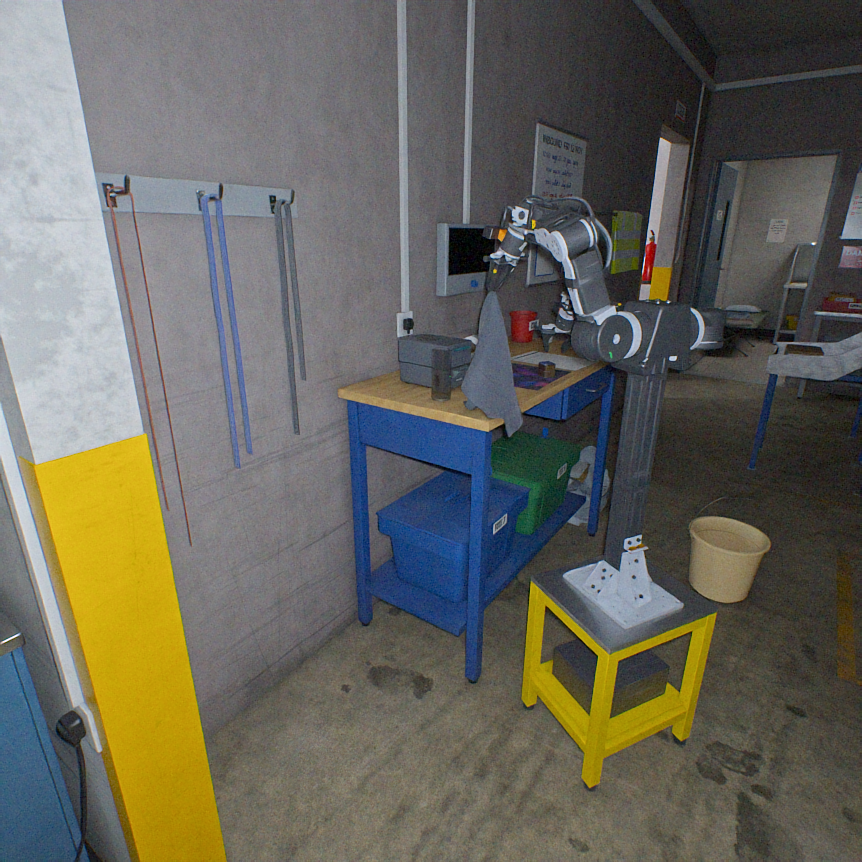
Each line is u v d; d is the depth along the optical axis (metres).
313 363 1.608
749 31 4.254
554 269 2.857
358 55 1.515
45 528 0.731
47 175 0.639
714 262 5.861
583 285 1.086
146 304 1.175
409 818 1.352
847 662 1.853
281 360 1.508
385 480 2.022
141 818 0.927
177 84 1.136
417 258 1.913
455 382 1.687
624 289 3.980
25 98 0.608
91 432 0.737
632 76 3.257
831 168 6.928
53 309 0.672
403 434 1.634
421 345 1.670
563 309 1.653
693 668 1.458
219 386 1.363
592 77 2.799
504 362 1.402
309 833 1.317
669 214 4.925
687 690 1.489
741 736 1.578
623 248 3.488
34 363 0.667
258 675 1.681
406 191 1.770
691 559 2.207
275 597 1.674
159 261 1.179
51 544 0.735
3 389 0.682
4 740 0.879
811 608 2.122
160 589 0.868
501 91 2.136
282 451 1.578
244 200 1.299
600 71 2.865
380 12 1.549
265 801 1.391
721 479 3.243
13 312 0.639
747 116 4.830
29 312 0.652
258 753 1.520
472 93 1.957
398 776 1.457
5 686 0.864
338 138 1.516
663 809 1.376
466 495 1.968
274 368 1.494
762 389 5.151
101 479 0.758
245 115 1.275
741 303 7.913
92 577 0.775
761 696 1.715
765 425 3.623
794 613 2.093
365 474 1.815
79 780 1.065
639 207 3.881
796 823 1.345
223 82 1.216
